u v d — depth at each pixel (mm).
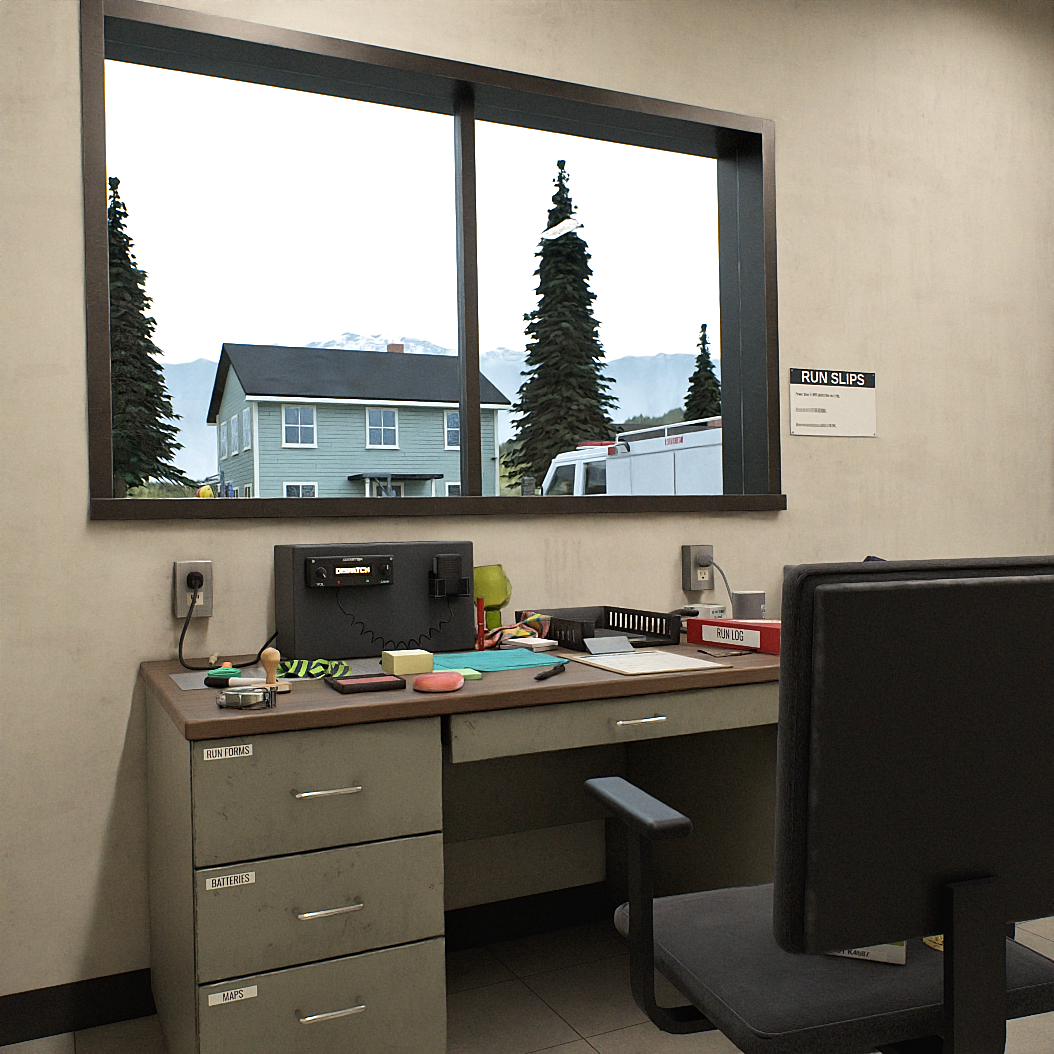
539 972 2331
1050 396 3365
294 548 2081
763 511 2861
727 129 2819
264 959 1529
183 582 2156
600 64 2647
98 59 2126
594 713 1772
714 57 2800
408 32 2424
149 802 2113
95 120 2122
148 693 2089
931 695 1099
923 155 3130
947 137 3173
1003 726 1131
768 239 2865
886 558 3054
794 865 1100
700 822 2247
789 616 1079
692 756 2271
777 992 1218
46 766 2082
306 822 1557
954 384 3179
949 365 3170
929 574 1120
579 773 2470
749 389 2930
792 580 1077
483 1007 2167
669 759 2355
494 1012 2144
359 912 1592
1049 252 3367
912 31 3114
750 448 2931
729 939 1348
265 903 1530
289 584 2110
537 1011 2145
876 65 3051
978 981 1118
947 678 1104
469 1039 2033
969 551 3202
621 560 2663
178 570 2151
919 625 1087
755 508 2812
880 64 3058
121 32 2206
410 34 2426
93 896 2118
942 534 3153
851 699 1069
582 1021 2098
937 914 1126
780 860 1104
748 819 2093
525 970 2343
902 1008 1190
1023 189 3317
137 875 2155
